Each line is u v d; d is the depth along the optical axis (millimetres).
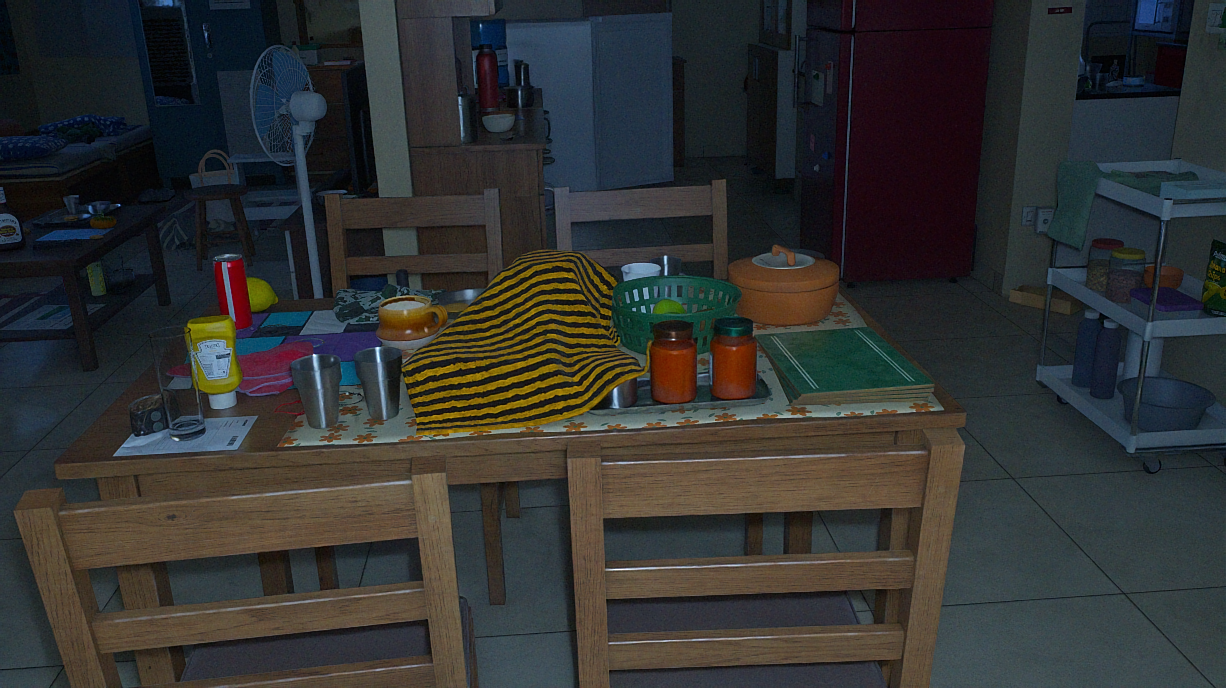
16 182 6247
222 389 1669
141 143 7574
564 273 1713
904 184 4670
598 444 1149
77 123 7302
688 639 1259
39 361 4206
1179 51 7019
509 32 6189
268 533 1115
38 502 1062
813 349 1790
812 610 1630
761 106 7114
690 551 2669
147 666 1667
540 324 1644
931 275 4824
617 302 1958
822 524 2780
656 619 1612
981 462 3100
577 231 6099
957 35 4469
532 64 6257
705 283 1994
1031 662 2204
